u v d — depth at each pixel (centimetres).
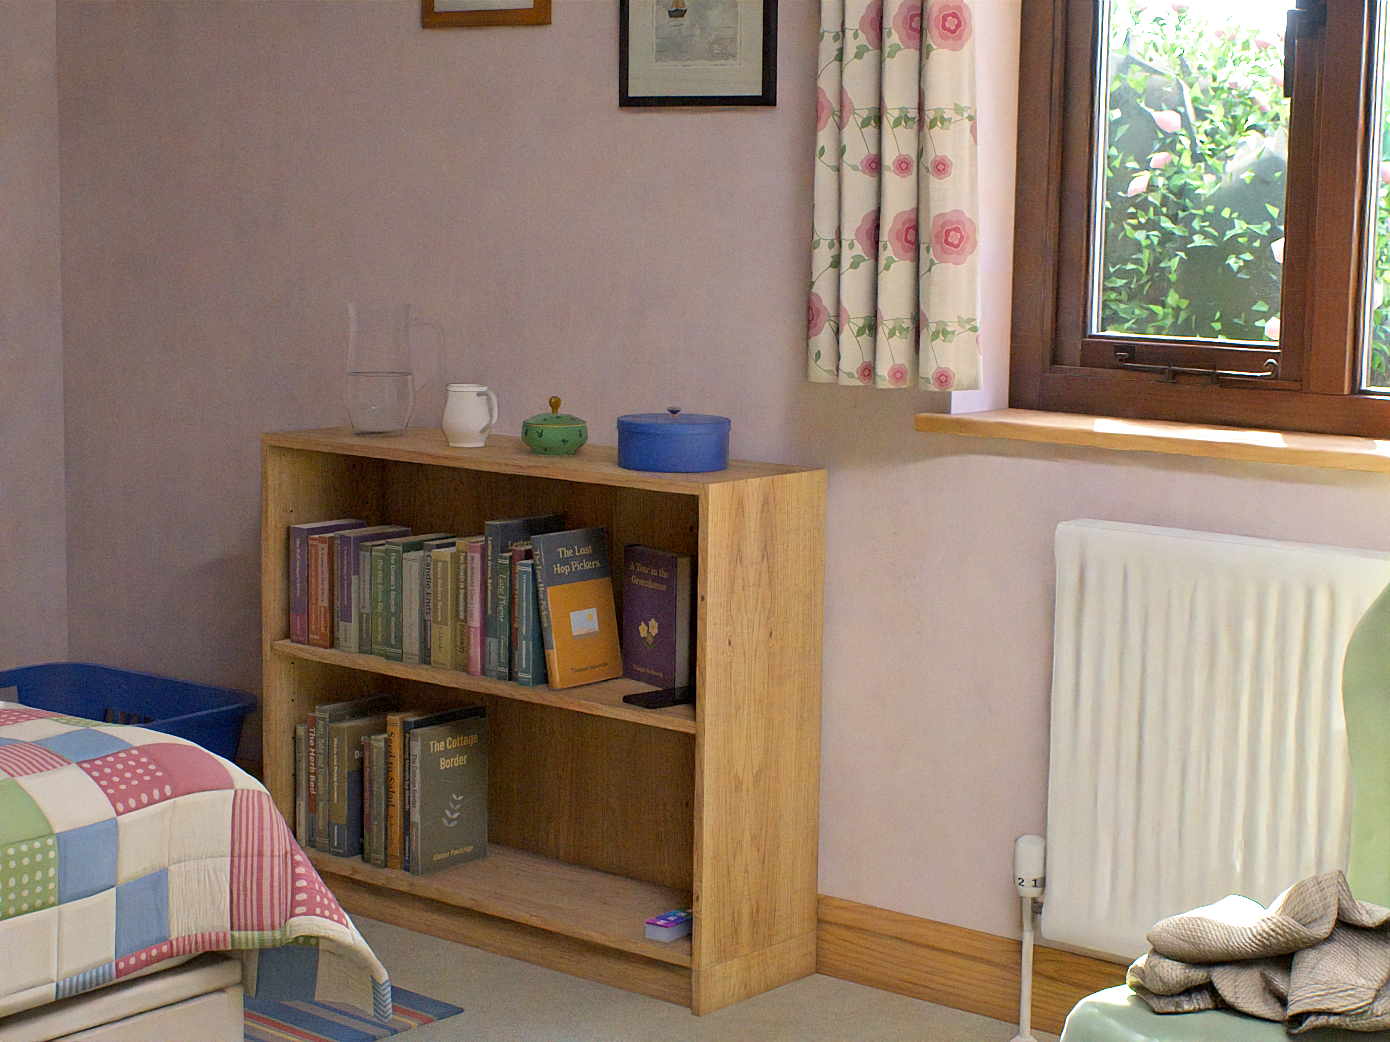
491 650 397.6
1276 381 354.9
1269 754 331.9
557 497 416.8
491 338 428.1
